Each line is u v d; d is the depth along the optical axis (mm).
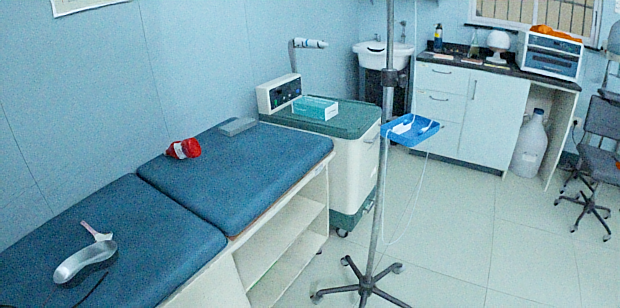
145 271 592
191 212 801
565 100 1469
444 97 1870
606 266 958
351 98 2788
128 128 1017
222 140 1206
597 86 1463
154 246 667
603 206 1358
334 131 1234
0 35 520
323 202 1336
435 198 1786
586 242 1156
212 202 826
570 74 1280
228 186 896
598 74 1422
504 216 1526
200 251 666
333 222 1515
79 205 833
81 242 670
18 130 646
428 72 1860
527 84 1460
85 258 601
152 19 978
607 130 1177
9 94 596
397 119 732
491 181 1865
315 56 2057
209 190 882
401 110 2567
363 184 1413
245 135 1232
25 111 656
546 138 1671
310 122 1295
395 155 2331
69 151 823
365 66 2244
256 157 1051
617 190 1451
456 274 1234
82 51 781
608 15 1175
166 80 1116
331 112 1338
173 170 1010
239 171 972
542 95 1813
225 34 1318
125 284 553
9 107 605
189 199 851
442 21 2101
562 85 1296
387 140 775
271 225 1233
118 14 853
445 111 1910
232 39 1365
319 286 1295
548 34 1336
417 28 2263
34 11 592
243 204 810
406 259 1378
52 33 670
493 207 1618
